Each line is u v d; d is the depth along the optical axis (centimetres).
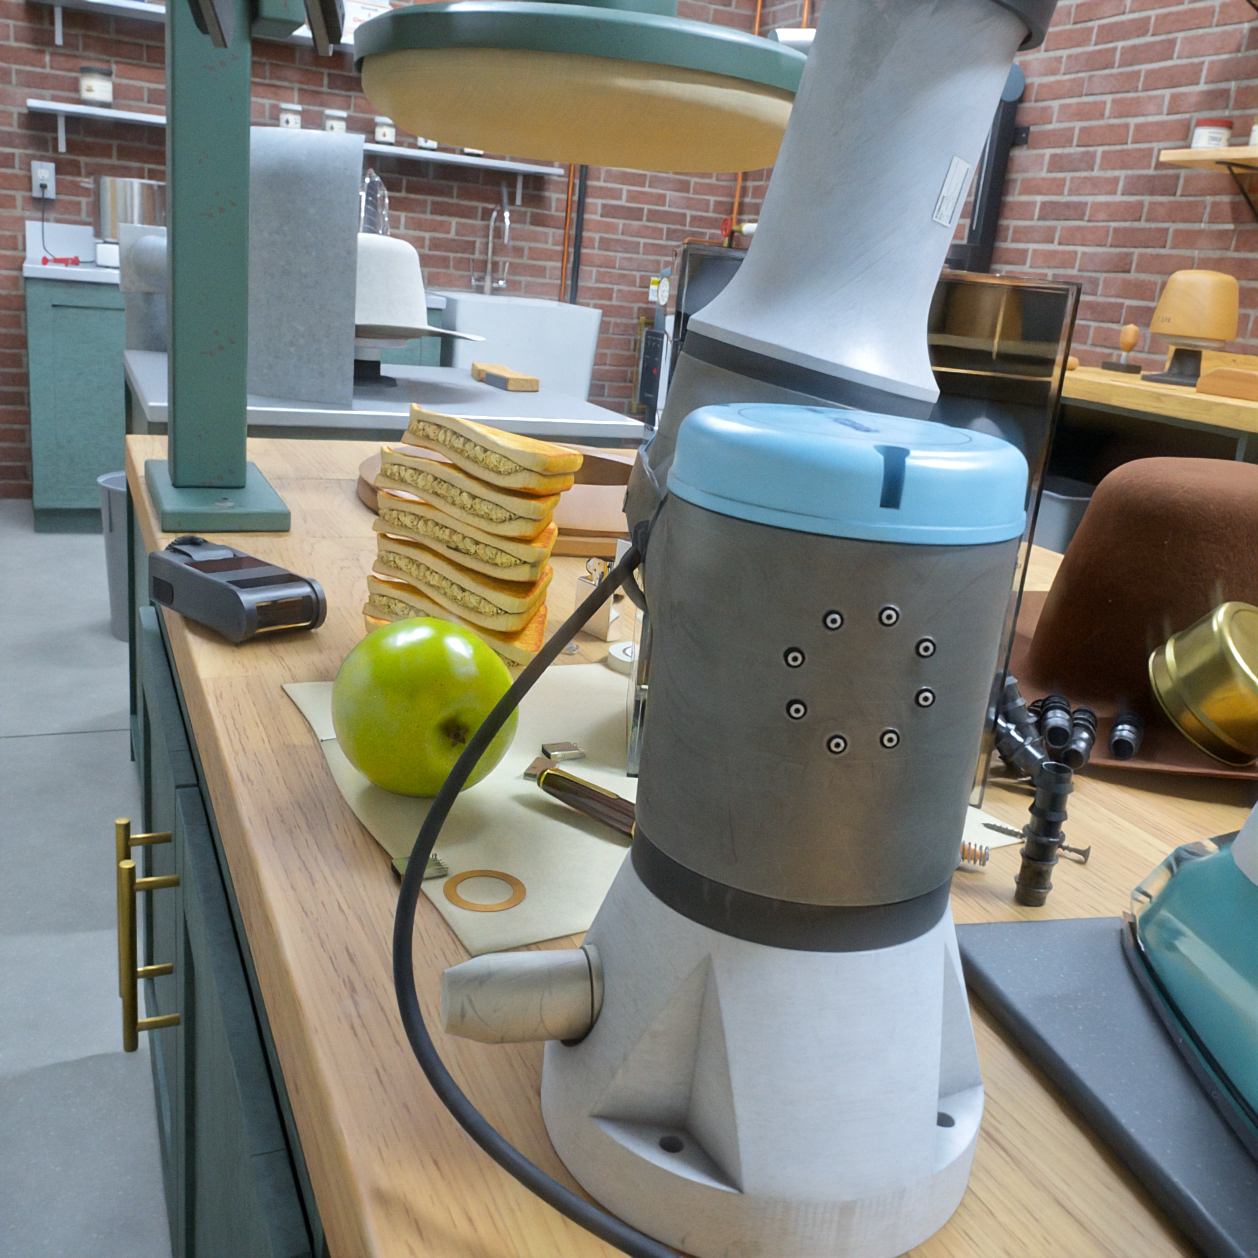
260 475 112.0
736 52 91.7
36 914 186.1
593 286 508.8
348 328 175.4
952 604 28.4
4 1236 127.9
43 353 379.8
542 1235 31.2
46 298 375.7
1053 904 51.1
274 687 66.3
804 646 28.3
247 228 99.5
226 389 102.5
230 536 97.3
